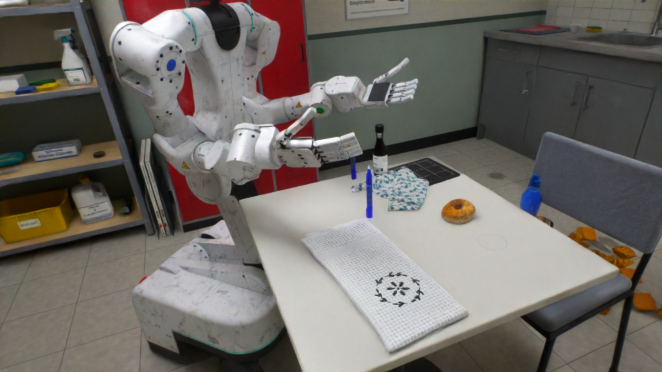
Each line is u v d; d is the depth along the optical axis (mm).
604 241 2151
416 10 2881
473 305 800
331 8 2647
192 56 1072
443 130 3434
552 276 863
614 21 2785
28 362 1642
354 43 2807
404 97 1169
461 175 1313
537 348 1571
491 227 1039
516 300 806
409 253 960
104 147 2368
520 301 803
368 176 1047
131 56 903
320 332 760
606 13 2824
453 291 838
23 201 2368
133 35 902
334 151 832
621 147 2359
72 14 2142
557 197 1407
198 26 991
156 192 2288
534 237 991
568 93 2605
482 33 3175
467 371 1498
